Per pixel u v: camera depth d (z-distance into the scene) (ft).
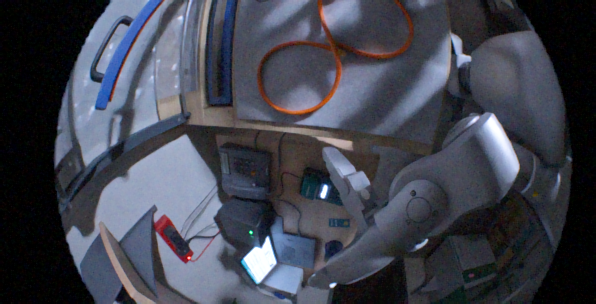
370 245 0.383
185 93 1.146
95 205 0.329
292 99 0.997
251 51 0.877
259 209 1.902
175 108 1.135
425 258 5.657
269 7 0.703
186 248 1.308
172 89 1.028
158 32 0.581
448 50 0.600
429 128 0.875
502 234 2.919
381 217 0.358
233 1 0.714
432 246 5.239
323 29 0.740
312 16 0.709
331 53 0.804
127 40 0.193
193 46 0.907
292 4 0.678
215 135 1.975
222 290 2.177
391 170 4.135
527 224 1.464
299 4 0.674
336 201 1.704
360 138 1.037
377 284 7.639
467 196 0.199
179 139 1.369
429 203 0.254
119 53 0.187
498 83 0.401
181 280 1.269
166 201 1.242
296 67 0.887
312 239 2.256
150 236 0.782
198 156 1.715
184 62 0.992
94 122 0.302
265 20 0.755
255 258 2.144
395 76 0.788
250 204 1.948
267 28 0.782
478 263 2.857
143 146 0.910
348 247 0.433
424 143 0.940
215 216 2.151
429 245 5.236
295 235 2.307
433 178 0.265
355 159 1.575
